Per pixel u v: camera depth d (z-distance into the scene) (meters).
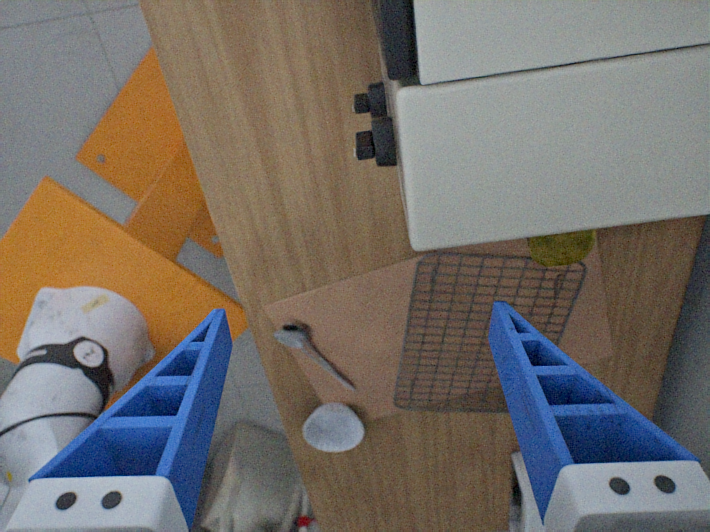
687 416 0.701
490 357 0.669
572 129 0.264
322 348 0.655
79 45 1.194
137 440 0.138
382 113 0.389
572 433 0.139
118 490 0.119
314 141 0.504
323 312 0.622
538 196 0.285
